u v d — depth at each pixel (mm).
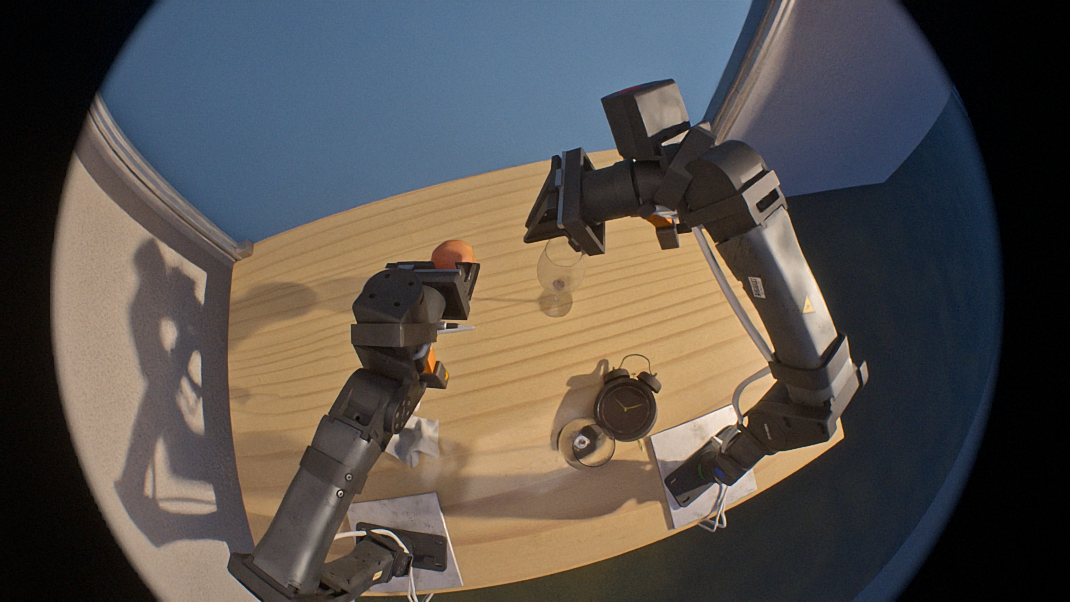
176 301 720
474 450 649
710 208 263
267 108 495
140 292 564
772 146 1214
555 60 603
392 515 593
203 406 743
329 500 254
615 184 331
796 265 240
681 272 772
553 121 760
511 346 719
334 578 289
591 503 610
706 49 611
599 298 752
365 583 347
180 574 341
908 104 898
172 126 398
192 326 778
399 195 854
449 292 461
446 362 709
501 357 712
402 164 763
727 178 234
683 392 680
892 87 808
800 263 241
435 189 857
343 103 560
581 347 717
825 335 238
